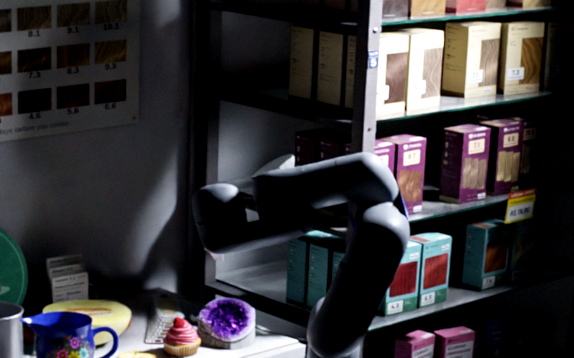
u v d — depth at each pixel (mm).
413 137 2761
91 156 2798
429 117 3382
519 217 2957
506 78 2882
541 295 3506
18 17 2601
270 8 2748
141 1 2778
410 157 2737
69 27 2679
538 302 3517
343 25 2571
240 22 2937
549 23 2906
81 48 2710
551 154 3404
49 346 2404
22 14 2605
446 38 2843
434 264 2866
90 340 2433
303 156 2775
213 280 3021
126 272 2929
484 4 2763
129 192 2882
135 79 2811
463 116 3478
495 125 2895
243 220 2231
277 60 3029
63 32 2674
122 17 2752
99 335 2570
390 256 2134
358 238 2139
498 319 3079
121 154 2844
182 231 2998
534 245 3062
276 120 3071
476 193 2889
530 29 2879
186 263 3028
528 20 2918
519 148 2944
